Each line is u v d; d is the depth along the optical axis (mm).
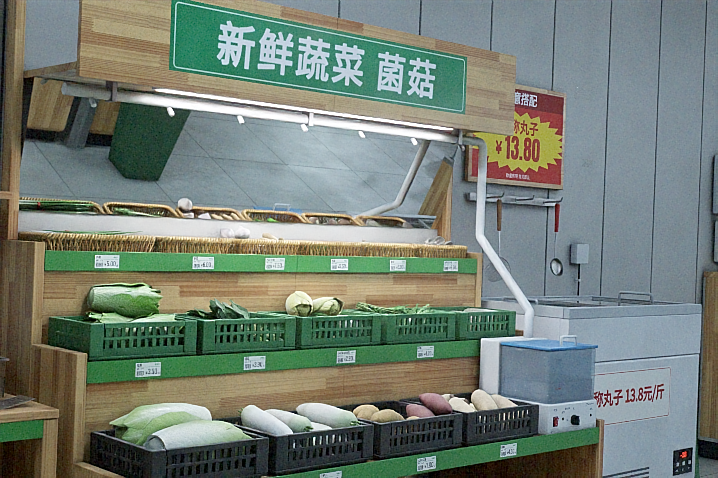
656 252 5317
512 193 4573
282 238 3538
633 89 5149
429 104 3667
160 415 2732
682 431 4387
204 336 2986
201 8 3043
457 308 3984
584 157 4904
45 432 2640
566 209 4825
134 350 2844
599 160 4982
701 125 5566
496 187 4503
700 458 5556
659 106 5302
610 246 5057
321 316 3277
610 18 5021
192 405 2835
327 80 3361
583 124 4893
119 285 3003
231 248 3401
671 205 5397
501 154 4481
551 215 4754
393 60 3548
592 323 3957
